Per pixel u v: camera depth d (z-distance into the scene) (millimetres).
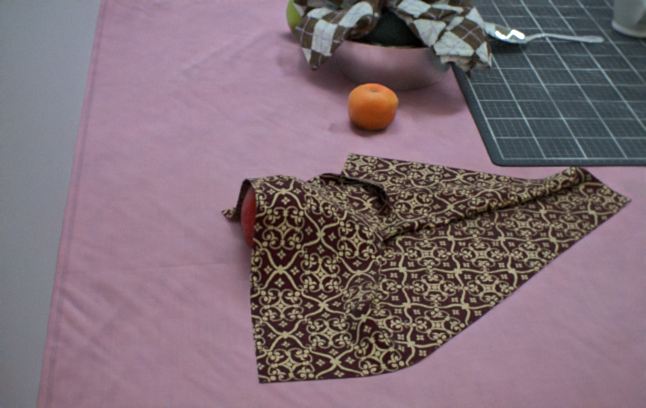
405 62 1144
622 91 1194
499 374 738
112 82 1183
